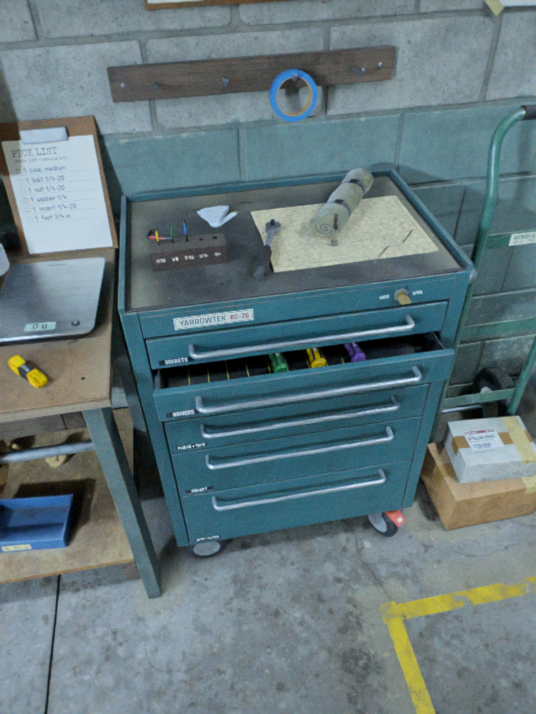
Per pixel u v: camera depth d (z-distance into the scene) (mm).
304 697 1434
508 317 1936
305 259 1139
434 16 1277
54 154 1304
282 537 1769
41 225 1371
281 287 1077
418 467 1518
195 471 1362
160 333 1075
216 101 1312
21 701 1444
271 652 1516
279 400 1091
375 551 1726
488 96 1415
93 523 1556
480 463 1646
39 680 1480
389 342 1272
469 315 1898
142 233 1245
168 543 1764
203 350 1118
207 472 1372
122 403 1885
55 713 1422
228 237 1222
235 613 1597
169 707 1425
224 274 1115
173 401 1098
